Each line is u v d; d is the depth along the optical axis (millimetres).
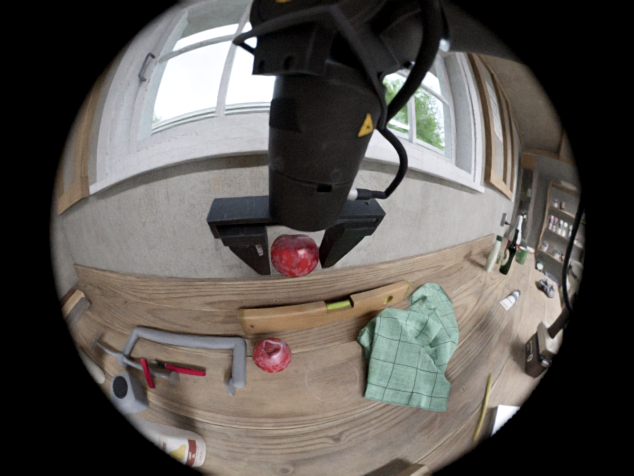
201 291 259
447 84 302
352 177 78
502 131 382
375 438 65
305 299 327
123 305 168
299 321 263
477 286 332
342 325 284
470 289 329
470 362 127
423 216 366
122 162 129
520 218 326
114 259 175
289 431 84
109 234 155
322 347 234
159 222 209
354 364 197
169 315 225
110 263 170
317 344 240
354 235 134
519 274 300
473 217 470
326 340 249
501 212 642
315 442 69
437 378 127
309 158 62
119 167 128
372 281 361
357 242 160
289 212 88
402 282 335
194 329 219
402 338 213
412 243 389
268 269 159
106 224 144
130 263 202
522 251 358
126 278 186
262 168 238
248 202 107
